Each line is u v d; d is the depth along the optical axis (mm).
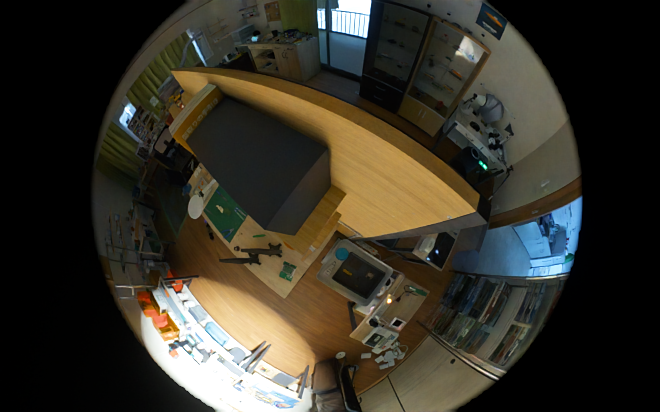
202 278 1489
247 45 1782
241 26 1551
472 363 301
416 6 618
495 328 497
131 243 783
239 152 232
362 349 1305
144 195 1742
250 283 1526
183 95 568
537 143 732
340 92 2235
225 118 255
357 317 1443
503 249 1562
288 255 953
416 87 1742
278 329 1376
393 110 2047
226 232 979
